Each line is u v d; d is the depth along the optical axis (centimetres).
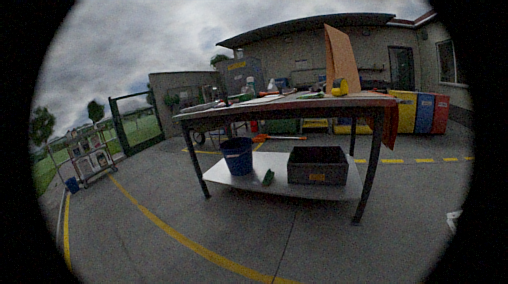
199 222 100.7
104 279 39.2
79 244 56.3
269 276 56.8
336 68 61.9
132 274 51.1
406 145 138.6
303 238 75.9
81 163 156.7
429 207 53.0
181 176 175.8
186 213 111.1
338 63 61.5
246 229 90.9
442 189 56.4
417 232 44.7
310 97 63.3
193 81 488.9
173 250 75.0
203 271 61.7
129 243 75.0
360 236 63.8
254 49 517.1
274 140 248.5
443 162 79.4
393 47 296.0
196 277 57.7
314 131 258.7
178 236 87.2
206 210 113.5
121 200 129.6
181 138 376.3
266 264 64.0
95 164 445.0
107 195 139.0
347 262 52.2
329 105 57.0
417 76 283.2
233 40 452.3
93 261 48.1
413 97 141.2
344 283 42.1
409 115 153.5
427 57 214.1
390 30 276.2
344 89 57.6
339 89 56.2
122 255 62.9
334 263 54.5
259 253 71.7
